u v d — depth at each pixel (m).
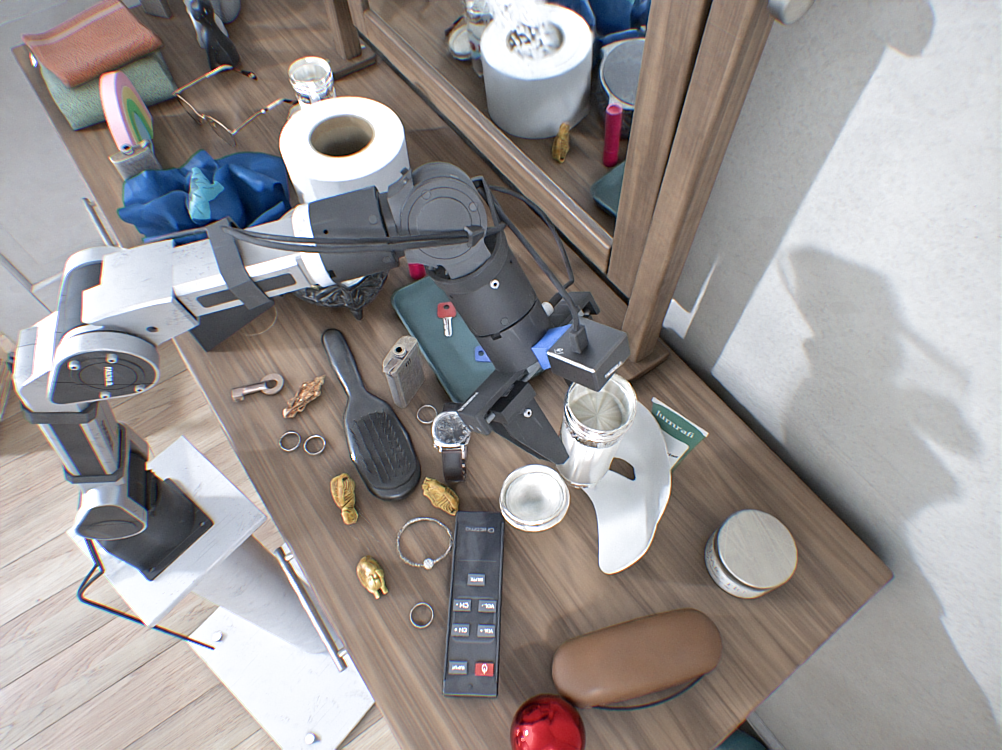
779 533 0.632
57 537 1.534
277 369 0.777
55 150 1.412
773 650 0.628
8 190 1.406
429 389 0.766
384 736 1.338
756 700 0.606
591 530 0.684
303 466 0.716
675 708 0.602
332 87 0.874
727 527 0.635
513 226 0.470
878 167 0.478
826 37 0.460
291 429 0.738
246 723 1.347
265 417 0.745
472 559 0.645
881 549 0.700
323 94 0.863
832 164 0.508
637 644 0.593
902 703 0.821
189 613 1.453
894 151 0.462
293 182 0.839
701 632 0.599
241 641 1.413
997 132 0.402
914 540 0.650
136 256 0.452
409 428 0.740
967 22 0.385
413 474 0.695
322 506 0.694
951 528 0.601
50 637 1.425
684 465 0.722
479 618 0.617
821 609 0.647
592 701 0.574
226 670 1.384
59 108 0.983
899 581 0.703
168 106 1.010
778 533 0.632
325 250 0.385
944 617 0.673
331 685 1.373
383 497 0.685
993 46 0.381
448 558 0.668
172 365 1.772
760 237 0.611
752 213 0.604
